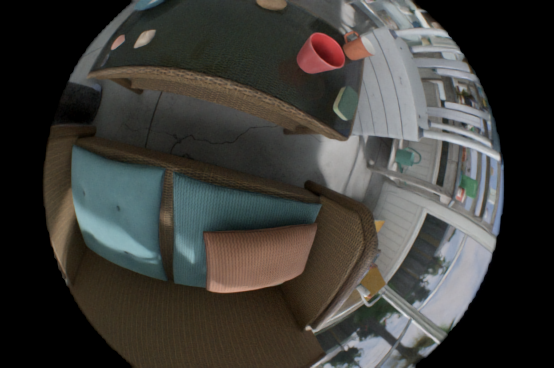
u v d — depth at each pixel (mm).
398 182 1159
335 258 487
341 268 446
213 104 631
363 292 622
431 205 802
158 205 370
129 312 186
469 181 344
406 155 893
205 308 446
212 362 193
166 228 438
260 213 475
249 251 369
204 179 450
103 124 363
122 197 280
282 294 684
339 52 239
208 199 407
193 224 399
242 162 779
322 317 426
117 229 276
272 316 526
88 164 187
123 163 287
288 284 682
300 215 541
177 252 411
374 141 1139
